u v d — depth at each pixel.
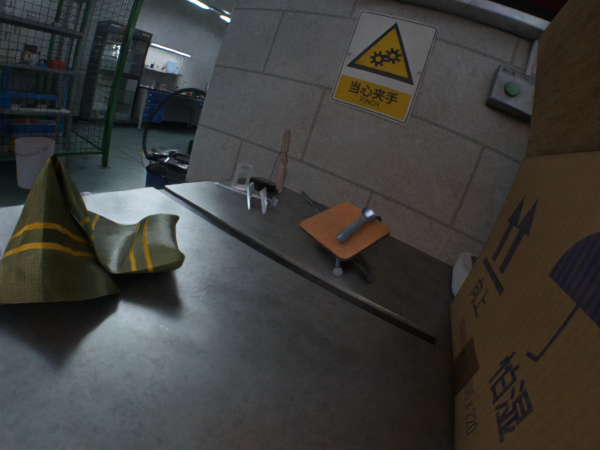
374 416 0.154
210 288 0.229
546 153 0.199
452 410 0.169
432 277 0.411
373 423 0.149
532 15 0.364
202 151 0.866
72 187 0.160
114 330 0.151
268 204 0.481
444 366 0.218
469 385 0.168
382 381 0.186
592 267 0.097
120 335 0.149
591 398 0.065
